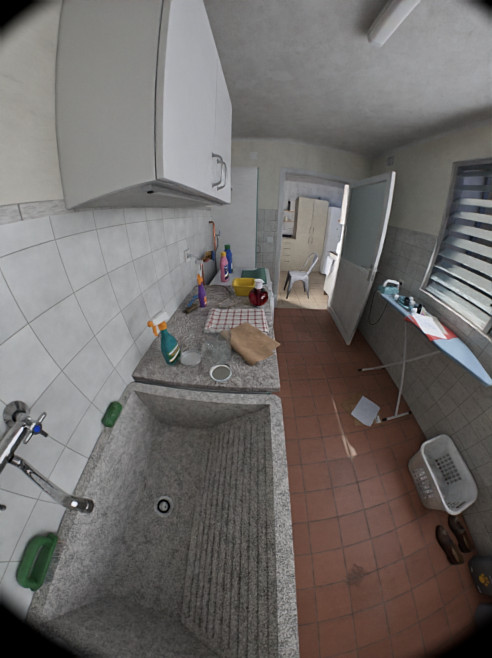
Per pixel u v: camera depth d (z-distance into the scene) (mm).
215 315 937
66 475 191
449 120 407
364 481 780
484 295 2246
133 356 590
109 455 329
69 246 280
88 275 361
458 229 1755
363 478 800
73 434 258
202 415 586
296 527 591
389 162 1275
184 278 1111
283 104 837
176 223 900
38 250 196
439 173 751
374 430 1107
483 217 1507
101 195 244
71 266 297
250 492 334
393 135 897
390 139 980
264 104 851
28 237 166
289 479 864
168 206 774
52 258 237
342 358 1871
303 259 4508
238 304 1073
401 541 375
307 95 691
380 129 884
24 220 147
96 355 397
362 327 2266
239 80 572
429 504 467
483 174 1098
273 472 341
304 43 270
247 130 1316
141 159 218
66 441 230
